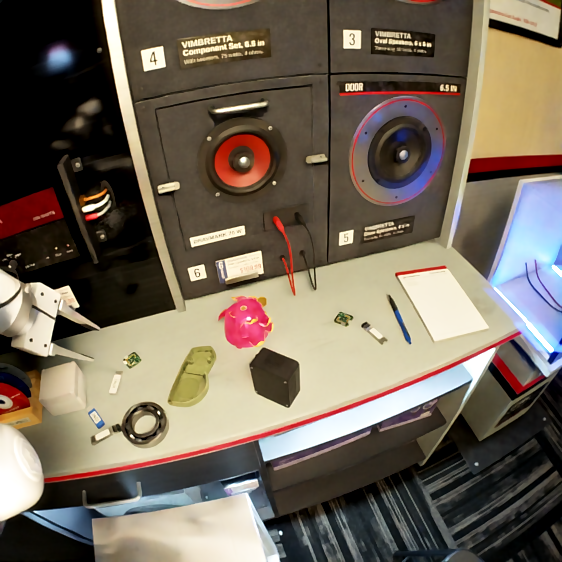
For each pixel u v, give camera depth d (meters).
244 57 0.502
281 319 0.749
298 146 0.637
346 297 0.788
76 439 0.541
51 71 0.408
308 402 0.599
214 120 0.559
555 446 1.250
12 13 0.322
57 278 0.634
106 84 0.457
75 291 0.667
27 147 0.465
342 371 0.643
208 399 0.610
